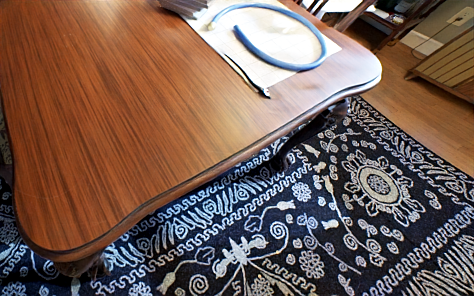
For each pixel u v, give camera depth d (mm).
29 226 450
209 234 1118
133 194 488
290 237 1089
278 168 1243
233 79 661
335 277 984
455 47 1407
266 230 1115
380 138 1384
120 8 861
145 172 515
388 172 1257
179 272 1026
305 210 1159
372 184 1220
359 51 728
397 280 976
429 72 1533
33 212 466
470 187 1205
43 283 1001
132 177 509
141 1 885
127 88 647
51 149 548
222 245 1086
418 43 1843
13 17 851
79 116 599
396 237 1070
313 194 1205
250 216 1158
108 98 629
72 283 1003
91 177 509
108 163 528
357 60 703
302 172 1279
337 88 638
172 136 563
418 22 1659
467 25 1630
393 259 1019
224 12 813
